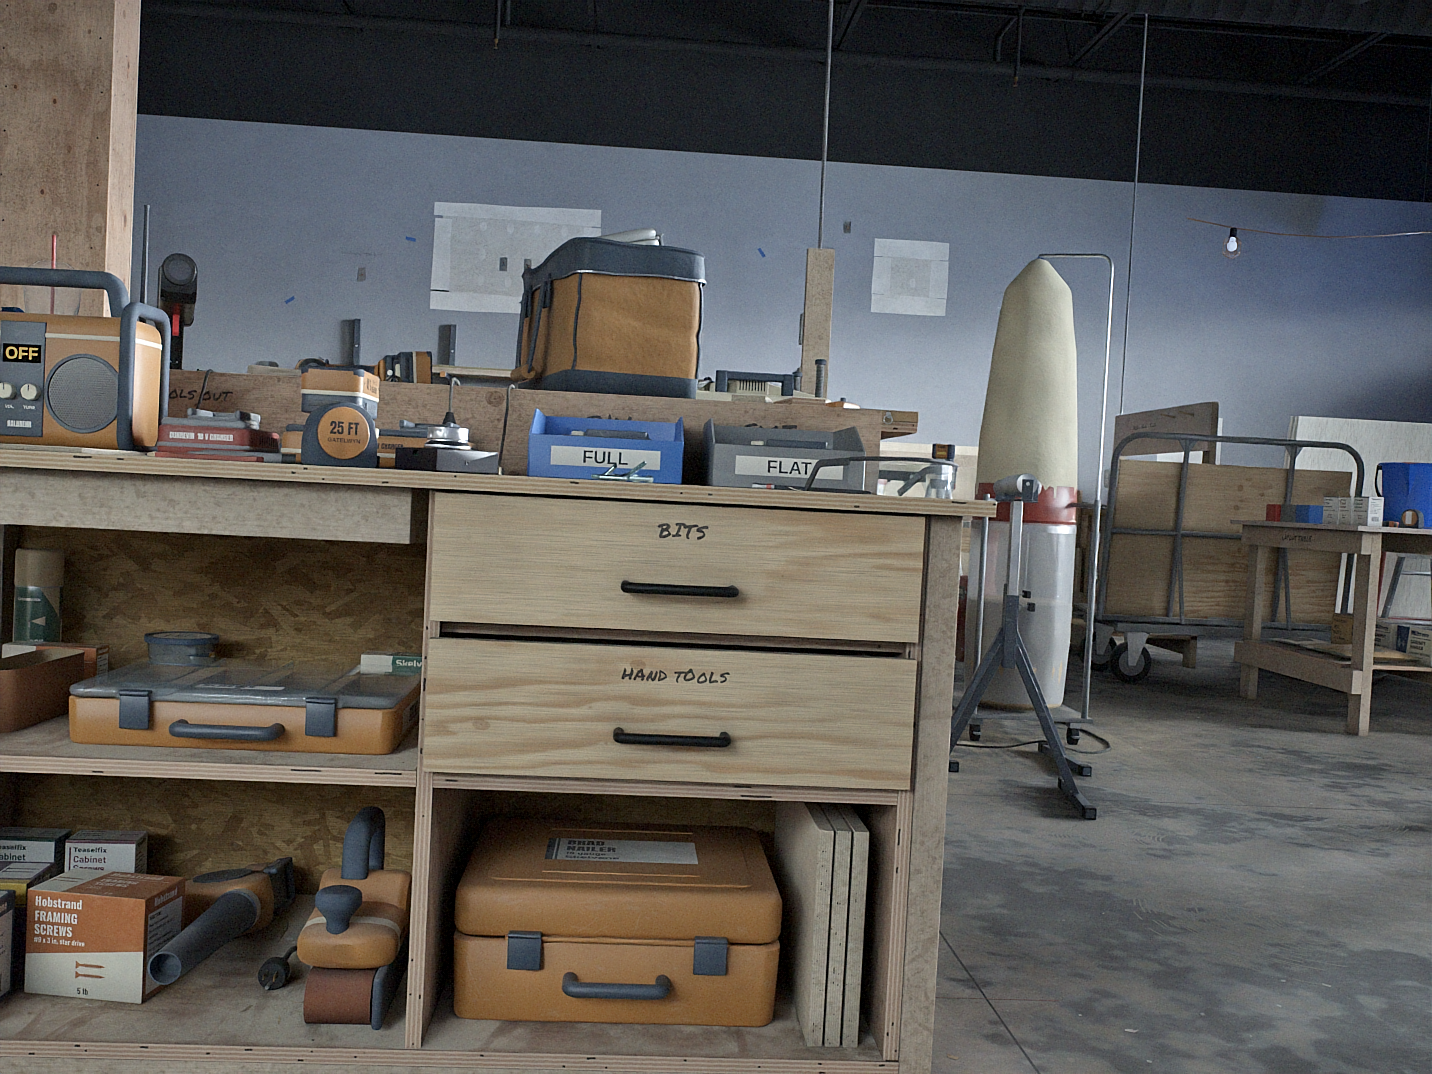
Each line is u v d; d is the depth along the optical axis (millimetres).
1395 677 7334
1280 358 10558
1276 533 5859
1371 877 3100
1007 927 2588
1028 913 2685
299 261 10056
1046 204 10396
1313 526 5466
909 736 1564
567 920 1648
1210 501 6592
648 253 2387
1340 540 5330
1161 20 10399
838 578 1552
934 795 1584
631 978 1657
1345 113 10518
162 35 9933
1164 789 3982
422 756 1549
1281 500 6612
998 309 10451
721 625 1545
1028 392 4621
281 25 9984
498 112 10108
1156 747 4703
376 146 10060
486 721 1532
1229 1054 2028
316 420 1541
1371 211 10560
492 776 1555
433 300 10128
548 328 2534
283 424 2120
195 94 9964
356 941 1605
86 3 4347
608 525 1533
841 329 10331
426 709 1527
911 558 1556
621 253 2372
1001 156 10360
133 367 1771
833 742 1558
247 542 2084
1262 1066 1989
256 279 10041
